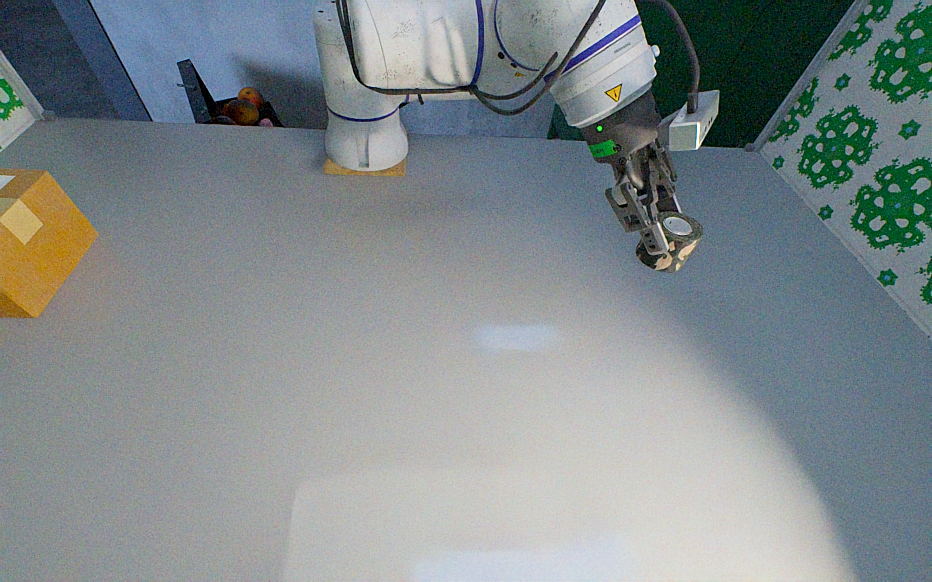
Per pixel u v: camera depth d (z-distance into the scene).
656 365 0.684
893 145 0.830
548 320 0.725
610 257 0.840
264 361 0.632
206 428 0.562
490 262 0.803
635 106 0.399
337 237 0.813
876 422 0.650
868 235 0.875
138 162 0.911
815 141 0.993
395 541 0.496
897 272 0.822
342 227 0.832
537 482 0.552
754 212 0.977
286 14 1.961
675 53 1.812
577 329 0.718
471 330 0.699
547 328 0.714
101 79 2.107
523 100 2.391
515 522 0.519
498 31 0.441
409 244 0.817
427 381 0.632
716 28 1.745
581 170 1.031
